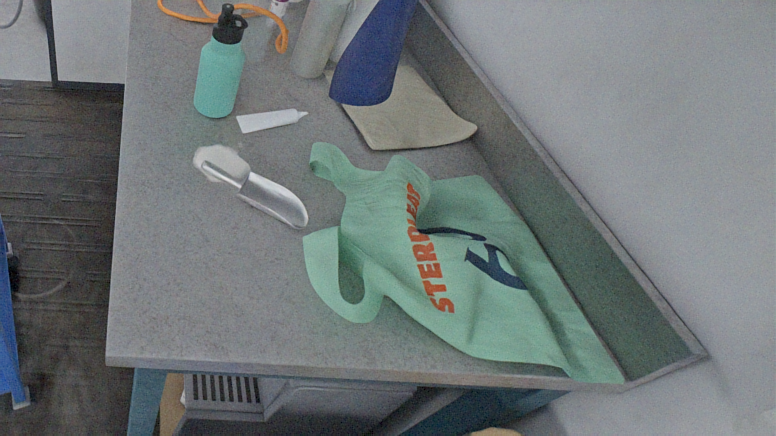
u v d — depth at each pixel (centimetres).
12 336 116.8
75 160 183.7
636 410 56.4
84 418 121.5
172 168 75.2
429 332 57.9
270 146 79.5
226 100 80.9
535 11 73.6
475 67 83.2
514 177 72.6
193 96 87.9
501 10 80.5
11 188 173.0
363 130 81.8
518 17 76.9
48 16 189.3
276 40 100.6
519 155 71.9
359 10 87.6
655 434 54.3
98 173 179.5
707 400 49.7
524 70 75.2
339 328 57.9
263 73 93.7
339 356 55.5
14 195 170.8
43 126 196.4
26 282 147.3
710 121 50.7
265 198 71.1
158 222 67.9
